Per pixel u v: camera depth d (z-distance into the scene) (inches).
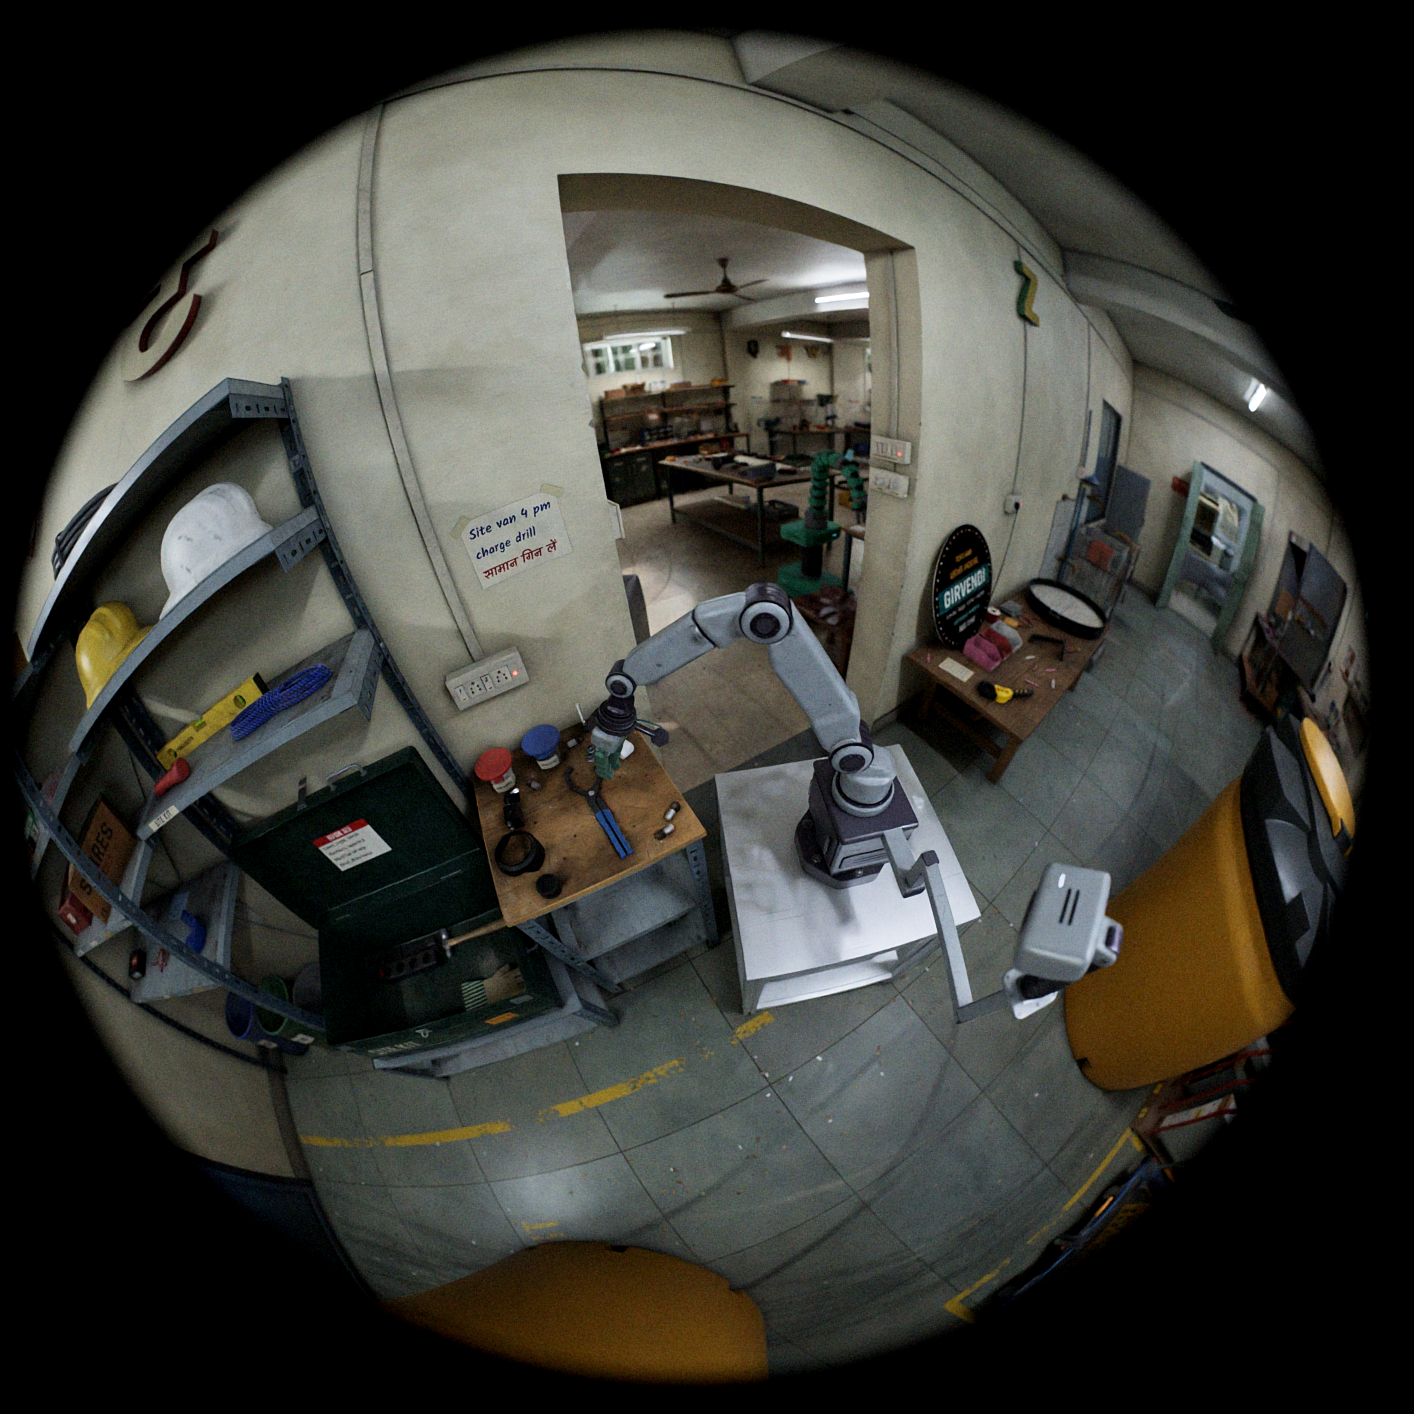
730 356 210.17
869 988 47.24
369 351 16.05
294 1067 31.45
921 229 22.68
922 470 47.70
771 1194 26.41
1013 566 79.04
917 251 25.18
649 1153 32.58
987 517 62.17
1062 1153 15.77
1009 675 62.85
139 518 8.62
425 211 9.87
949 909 19.51
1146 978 21.12
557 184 12.62
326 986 28.56
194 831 23.15
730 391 226.31
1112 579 92.28
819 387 251.52
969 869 57.49
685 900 43.29
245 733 18.16
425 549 27.46
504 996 36.66
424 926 41.96
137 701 14.07
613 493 217.61
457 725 37.58
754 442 260.20
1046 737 74.47
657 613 127.61
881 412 47.05
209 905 21.73
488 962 40.82
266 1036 27.89
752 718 89.98
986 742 68.53
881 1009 44.52
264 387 10.40
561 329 22.17
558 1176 28.93
